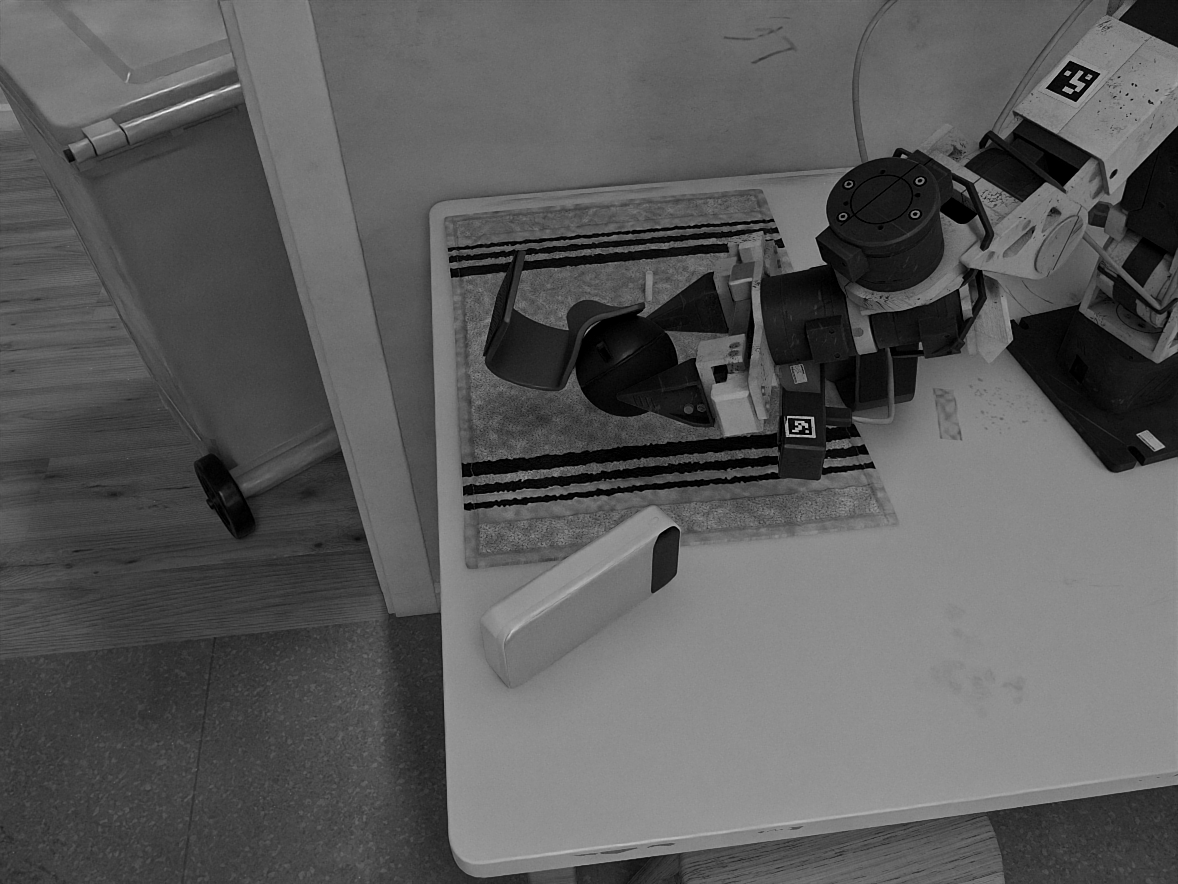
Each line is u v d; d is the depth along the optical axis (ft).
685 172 3.713
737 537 2.595
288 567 5.632
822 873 3.055
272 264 5.044
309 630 5.371
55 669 5.234
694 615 2.458
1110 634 2.402
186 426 6.083
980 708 2.282
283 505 5.939
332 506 5.928
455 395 2.970
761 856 3.091
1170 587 2.486
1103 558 2.548
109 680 5.188
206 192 4.570
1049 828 4.603
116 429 6.368
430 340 4.136
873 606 2.466
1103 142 1.903
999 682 2.324
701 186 3.655
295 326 5.384
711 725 2.267
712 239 3.422
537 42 3.295
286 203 3.559
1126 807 4.659
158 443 6.283
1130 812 4.643
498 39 3.273
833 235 1.789
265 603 5.476
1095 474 2.731
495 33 3.257
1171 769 2.177
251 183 4.689
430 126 3.462
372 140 3.474
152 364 5.896
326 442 5.870
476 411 2.904
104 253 5.008
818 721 2.268
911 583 2.509
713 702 2.304
